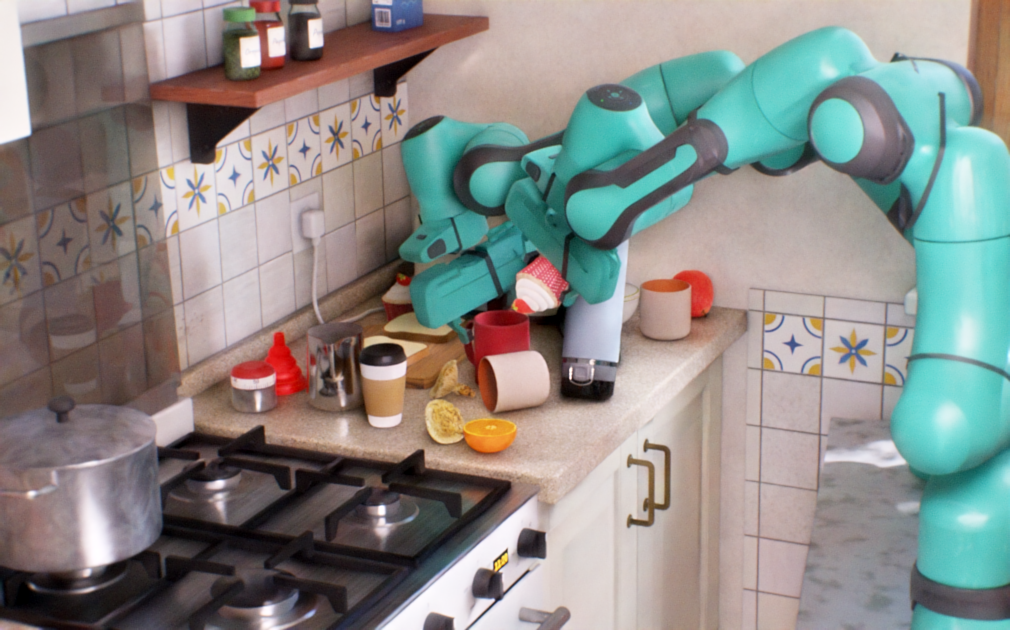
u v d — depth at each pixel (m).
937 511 2.112
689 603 3.172
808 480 3.185
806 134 2.165
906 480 2.778
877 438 2.940
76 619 2.119
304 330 3.038
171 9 2.633
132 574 2.228
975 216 1.999
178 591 2.182
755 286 3.132
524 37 3.173
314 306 3.037
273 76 2.644
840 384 3.113
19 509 2.113
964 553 2.099
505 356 2.674
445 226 2.719
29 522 2.115
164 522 2.363
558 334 3.029
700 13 3.038
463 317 3.123
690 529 3.133
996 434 2.022
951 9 2.879
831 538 2.585
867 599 2.406
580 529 2.677
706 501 3.197
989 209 1.999
